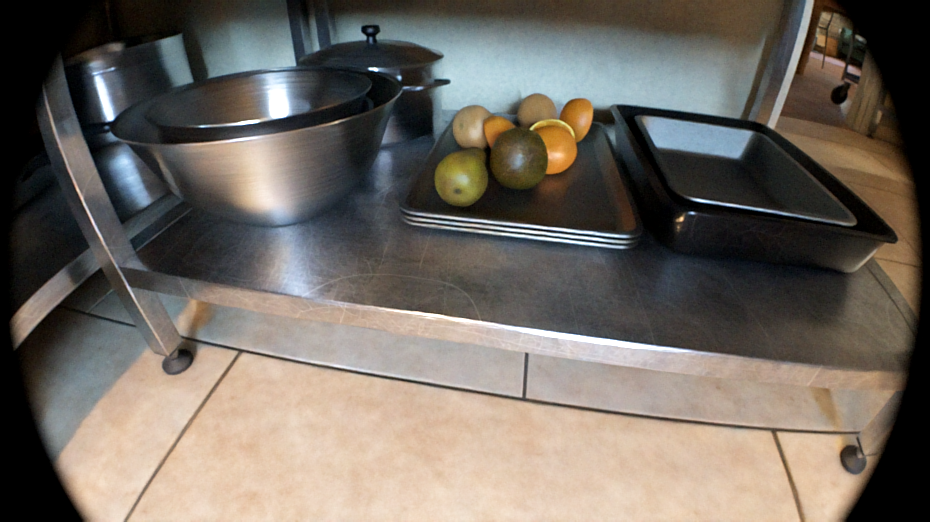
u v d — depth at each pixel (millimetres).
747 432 447
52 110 286
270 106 531
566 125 570
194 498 371
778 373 317
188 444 418
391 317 355
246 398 473
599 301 365
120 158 629
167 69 703
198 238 432
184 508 361
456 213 426
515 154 446
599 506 384
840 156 1302
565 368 526
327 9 739
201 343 540
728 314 354
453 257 415
